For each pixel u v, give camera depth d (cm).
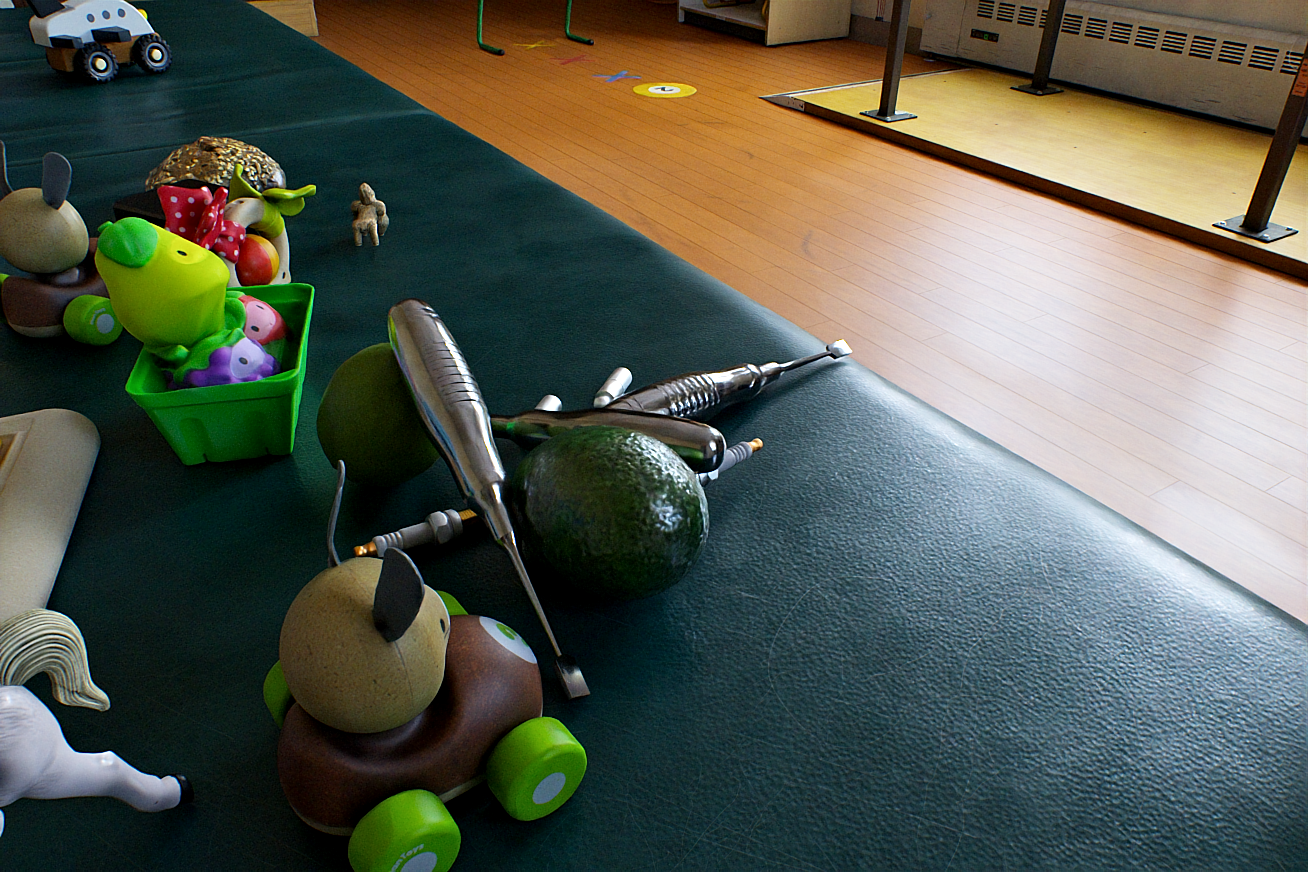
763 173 254.9
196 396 43.4
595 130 289.5
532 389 53.3
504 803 28.8
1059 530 42.8
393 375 41.2
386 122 100.8
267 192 59.3
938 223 223.6
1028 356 166.6
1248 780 31.5
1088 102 313.0
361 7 483.7
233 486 45.1
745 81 350.0
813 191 242.5
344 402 41.0
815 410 51.6
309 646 25.9
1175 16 302.9
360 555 39.3
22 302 55.5
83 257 57.1
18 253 54.5
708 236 214.3
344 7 483.0
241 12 160.4
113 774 27.3
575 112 307.8
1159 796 30.9
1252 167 252.7
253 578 39.8
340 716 26.2
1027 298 187.7
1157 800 30.8
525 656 31.3
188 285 44.0
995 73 349.9
